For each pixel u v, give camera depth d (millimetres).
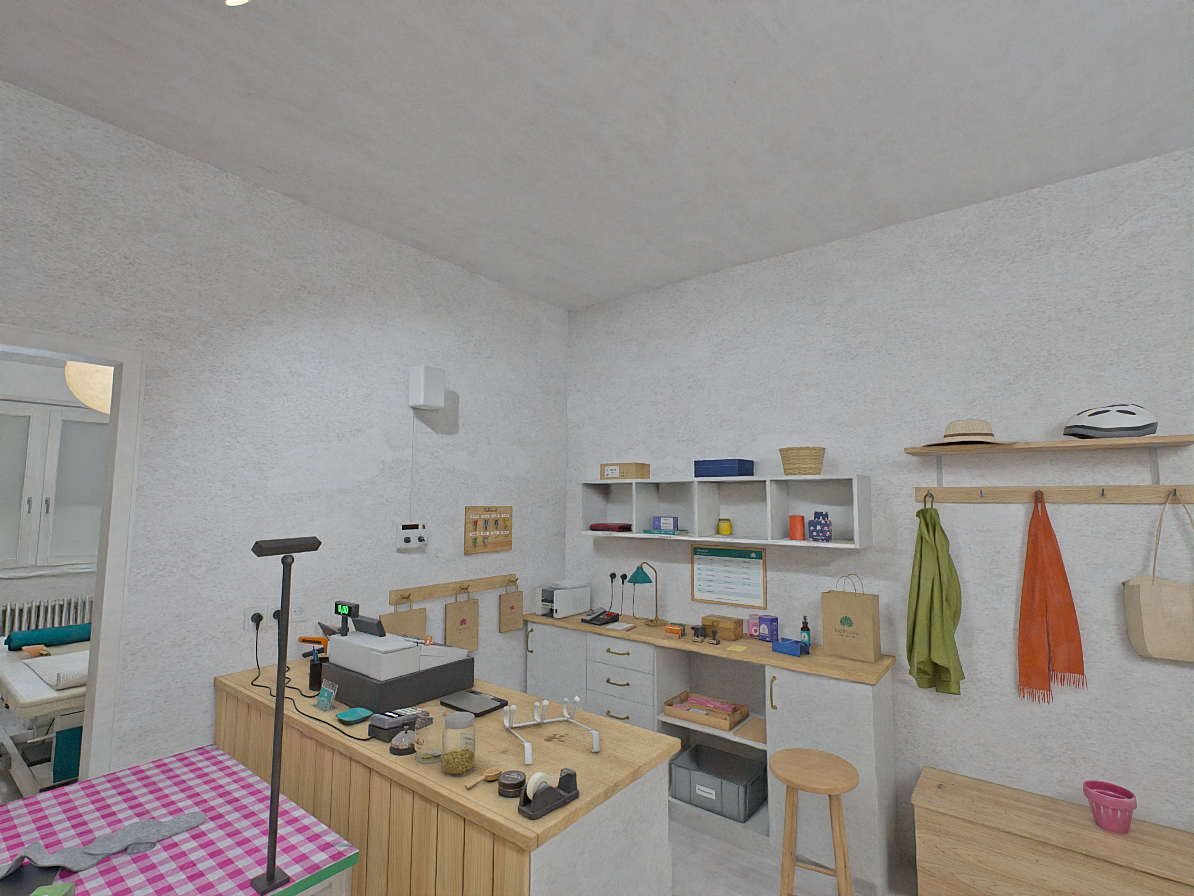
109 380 3471
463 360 3278
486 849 1243
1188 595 2027
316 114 1995
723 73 1794
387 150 2199
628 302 3726
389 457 2869
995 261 2509
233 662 2271
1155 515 2139
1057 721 2265
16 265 1842
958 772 2449
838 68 1771
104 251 2020
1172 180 2180
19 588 4898
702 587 3242
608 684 3112
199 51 1716
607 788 1367
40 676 3140
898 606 2637
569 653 3295
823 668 2422
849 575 2776
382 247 2901
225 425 2294
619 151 2198
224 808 1542
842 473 2832
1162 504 2129
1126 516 2187
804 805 2445
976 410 2510
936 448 2384
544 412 3800
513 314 3619
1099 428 2088
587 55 1724
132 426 2045
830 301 2933
